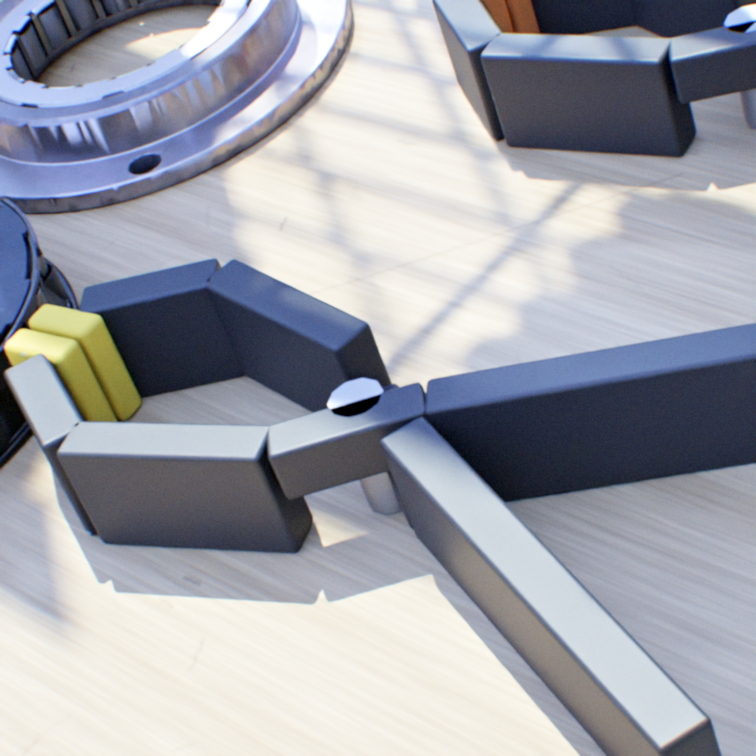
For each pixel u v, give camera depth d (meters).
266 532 0.368
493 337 0.400
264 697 0.346
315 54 0.490
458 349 0.400
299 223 0.448
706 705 0.318
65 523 0.395
